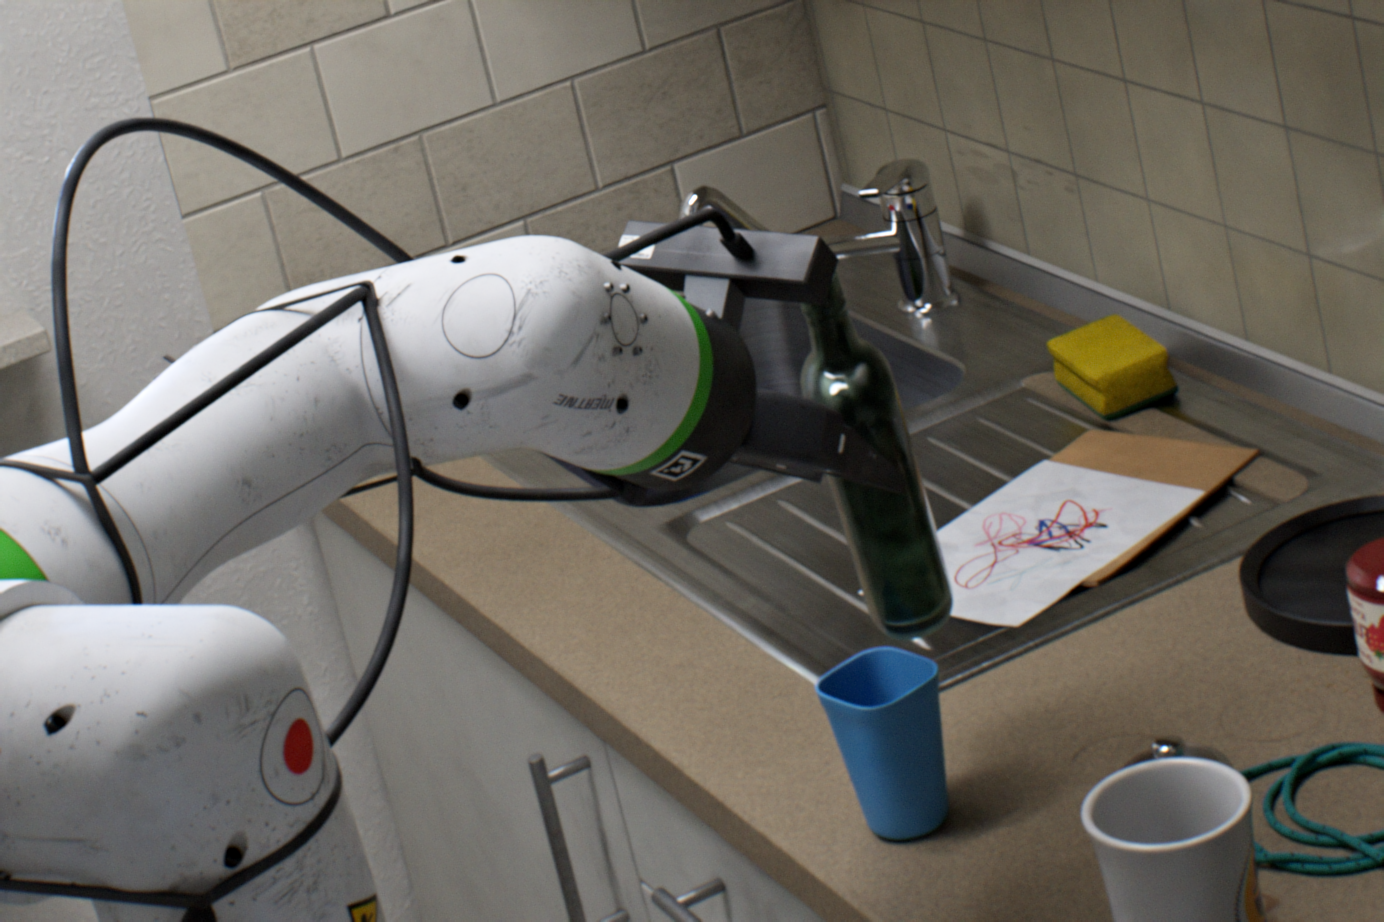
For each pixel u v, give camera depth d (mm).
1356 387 2338
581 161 2894
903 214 2710
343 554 2775
